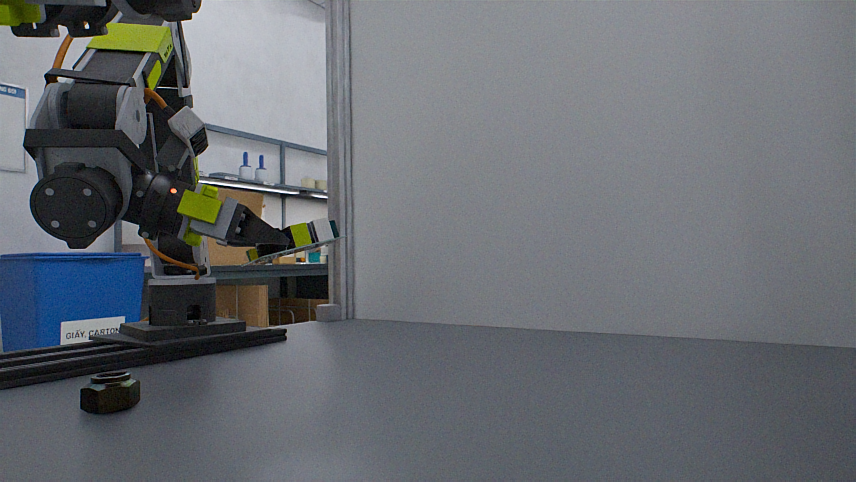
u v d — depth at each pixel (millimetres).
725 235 807
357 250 1214
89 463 347
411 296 1128
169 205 522
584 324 923
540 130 975
